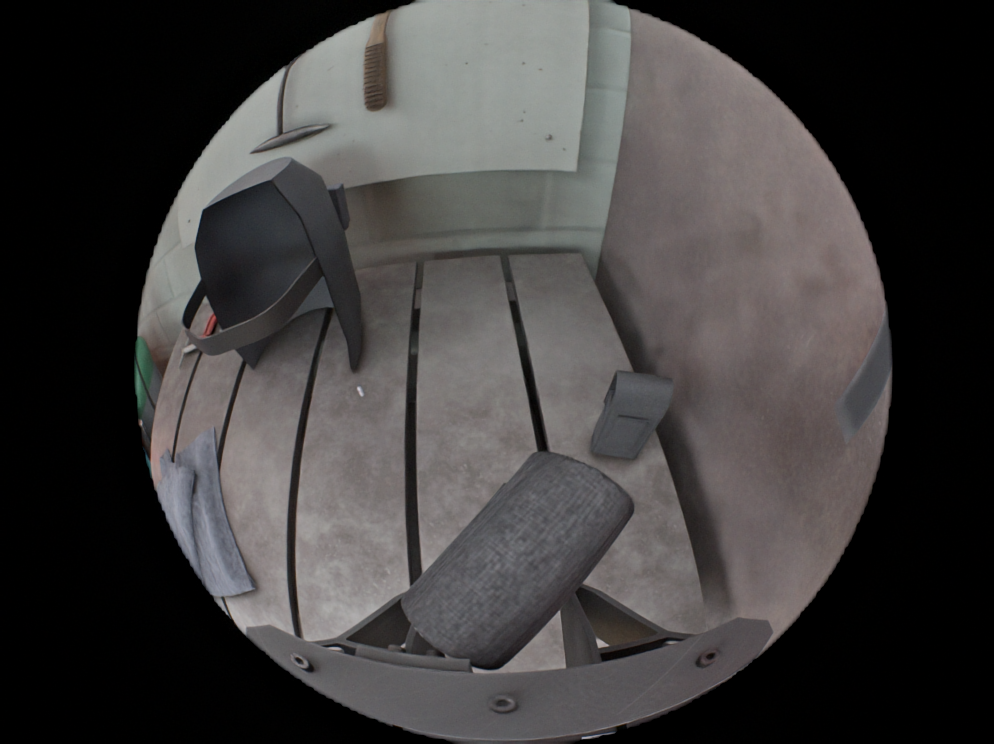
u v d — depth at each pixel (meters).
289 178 0.266
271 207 0.381
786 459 0.254
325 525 0.325
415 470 0.686
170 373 0.430
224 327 0.379
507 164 0.514
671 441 0.487
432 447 0.394
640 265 0.538
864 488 0.128
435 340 0.493
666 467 0.384
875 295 0.123
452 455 0.389
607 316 0.536
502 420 0.420
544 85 0.411
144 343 0.442
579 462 0.078
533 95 0.424
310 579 0.282
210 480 0.319
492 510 0.076
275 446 0.377
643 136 0.438
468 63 0.368
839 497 0.168
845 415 0.146
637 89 0.404
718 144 0.284
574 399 0.441
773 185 0.225
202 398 0.407
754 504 0.297
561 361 0.477
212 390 0.419
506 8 0.279
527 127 0.467
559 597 0.065
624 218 0.567
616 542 0.331
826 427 0.202
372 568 0.302
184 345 0.476
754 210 0.264
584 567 0.069
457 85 0.397
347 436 0.395
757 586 0.257
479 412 0.425
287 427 0.395
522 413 0.426
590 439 0.407
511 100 0.428
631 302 0.589
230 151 0.346
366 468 0.372
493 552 0.065
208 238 0.297
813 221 0.187
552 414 0.427
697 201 0.358
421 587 0.067
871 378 0.116
